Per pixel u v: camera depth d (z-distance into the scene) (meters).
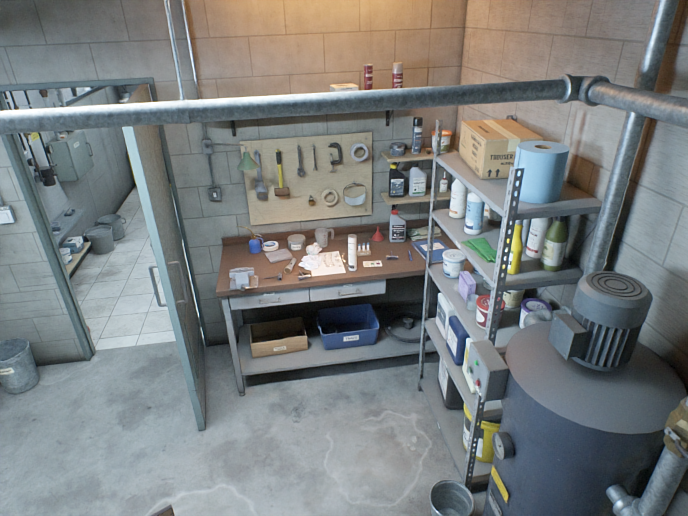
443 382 2.990
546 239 1.949
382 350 3.334
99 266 5.002
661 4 1.364
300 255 3.164
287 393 3.264
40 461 2.827
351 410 3.108
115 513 2.517
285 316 3.729
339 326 3.592
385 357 3.301
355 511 2.485
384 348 3.353
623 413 1.336
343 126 3.076
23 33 2.563
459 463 2.610
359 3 2.745
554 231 1.912
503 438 1.638
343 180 3.234
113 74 2.725
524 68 2.284
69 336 3.514
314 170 3.168
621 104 1.254
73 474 2.740
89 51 2.652
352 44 2.846
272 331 3.506
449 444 2.725
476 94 1.370
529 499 1.631
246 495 2.587
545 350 1.558
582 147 1.917
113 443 2.929
